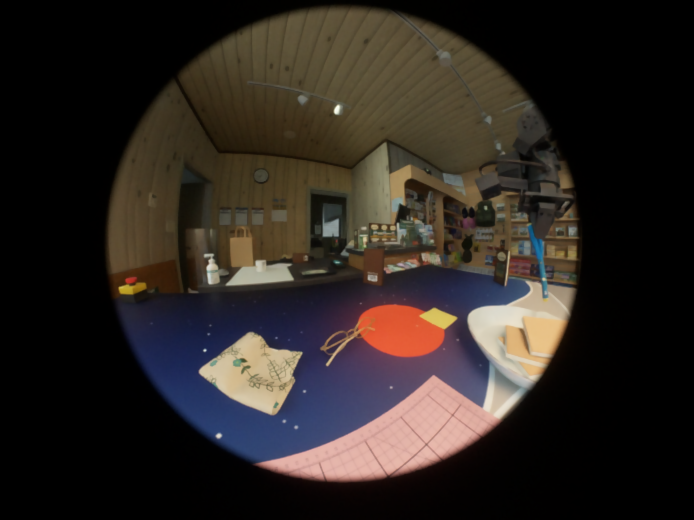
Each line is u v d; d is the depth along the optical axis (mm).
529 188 142
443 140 1762
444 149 1993
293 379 151
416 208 2131
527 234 1410
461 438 52
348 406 117
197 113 973
